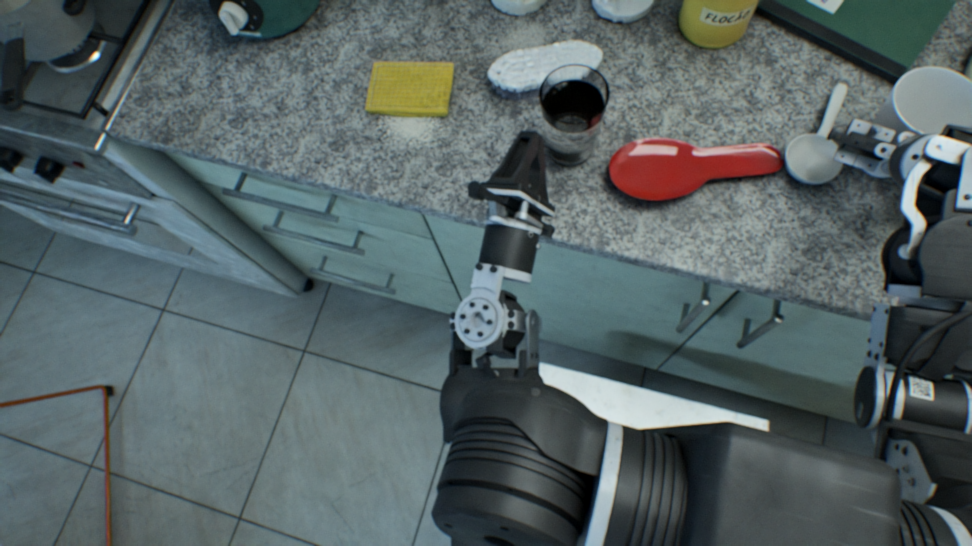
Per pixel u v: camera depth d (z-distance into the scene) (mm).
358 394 1620
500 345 574
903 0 817
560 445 370
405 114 839
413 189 808
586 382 1111
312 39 901
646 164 783
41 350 1740
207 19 930
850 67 808
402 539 1497
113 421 1655
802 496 323
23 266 1831
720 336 1060
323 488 1552
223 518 1550
